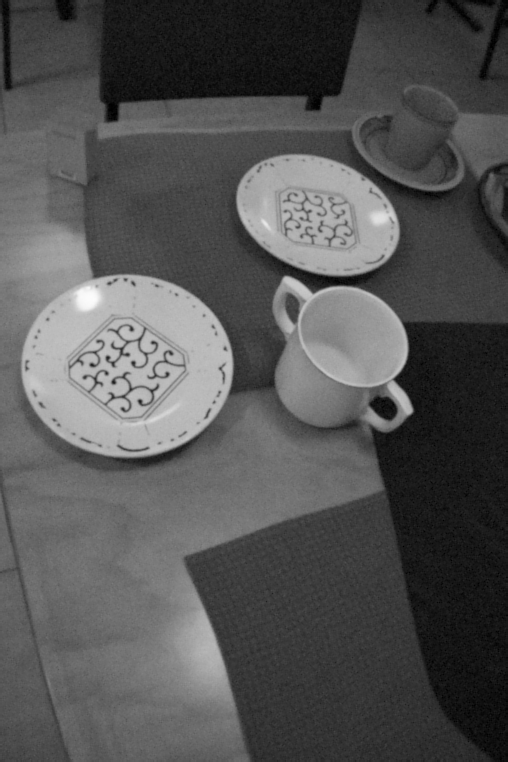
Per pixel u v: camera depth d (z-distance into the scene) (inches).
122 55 33.26
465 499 19.58
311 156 24.94
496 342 23.02
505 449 20.85
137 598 16.52
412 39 92.78
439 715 16.21
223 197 24.09
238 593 16.94
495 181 26.64
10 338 19.55
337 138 27.21
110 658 15.61
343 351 21.02
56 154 22.20
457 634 17.43
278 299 19.54
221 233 23.15
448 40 95.55
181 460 18.69
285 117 27.48
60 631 15.69
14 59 72.56
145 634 16.09
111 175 23.57
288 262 21.98
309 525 18.31
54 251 21.50
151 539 17.39
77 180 23.00
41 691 40.50
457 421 21.12
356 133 26.41
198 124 26.15
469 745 15.88
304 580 17.47
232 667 15.94
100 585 16.50
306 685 16.04
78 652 15.52
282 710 15.60
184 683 15.65
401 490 19.33
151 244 22.27
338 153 26.68
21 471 17.58
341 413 18.95
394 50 89.48
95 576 16.59
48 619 15.78
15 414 18.37
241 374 20.33
